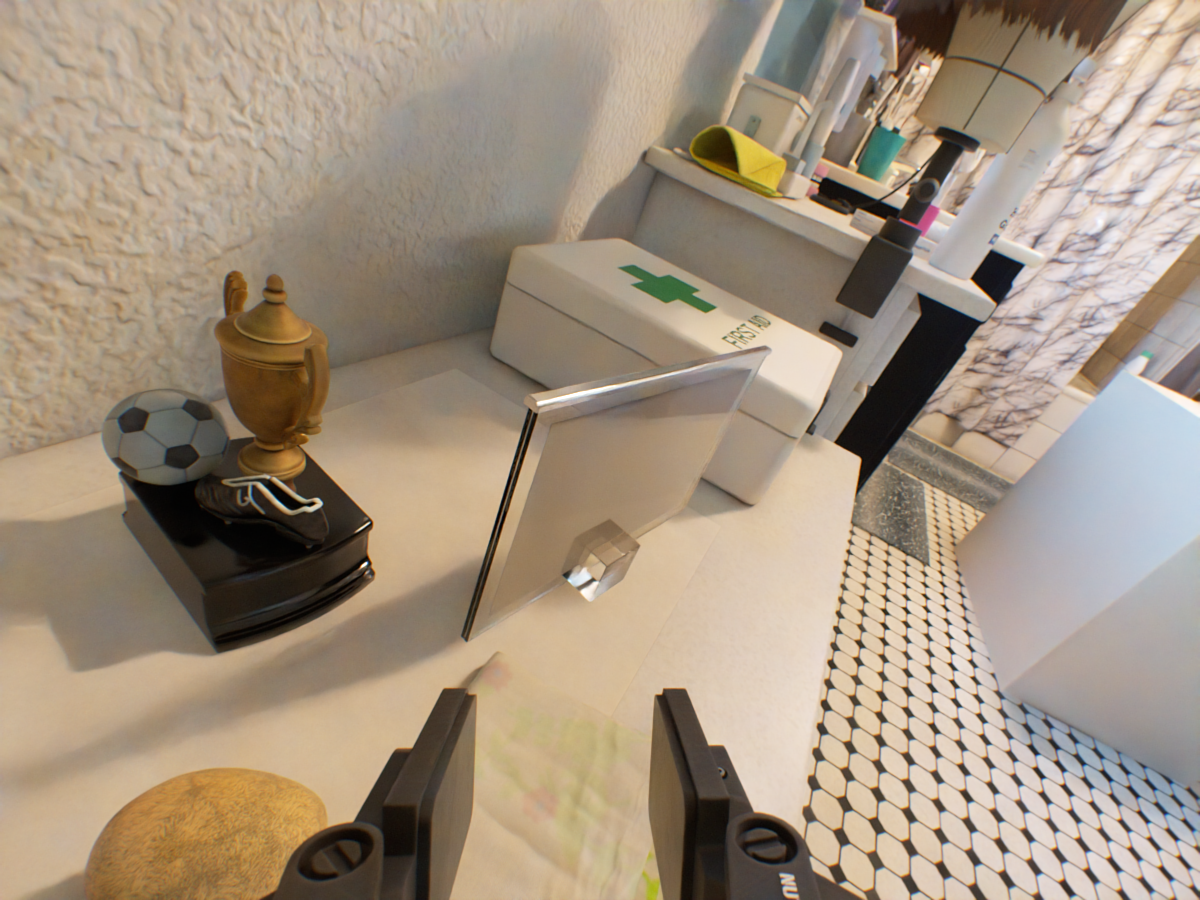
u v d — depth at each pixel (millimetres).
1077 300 2233
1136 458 1288
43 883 142
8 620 186
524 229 483
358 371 376
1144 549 1147
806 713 276
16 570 199
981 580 1622
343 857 77
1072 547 1342
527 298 423
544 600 274
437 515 294
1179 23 1929
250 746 182
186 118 231
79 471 240
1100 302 2260
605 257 479
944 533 1927
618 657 262
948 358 1272
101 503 232
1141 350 2473
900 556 1688
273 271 300
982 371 2519
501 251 471
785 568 368
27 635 184
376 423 338
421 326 431
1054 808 1097
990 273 1178
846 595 1426
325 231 315
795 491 461
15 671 175
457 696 115
